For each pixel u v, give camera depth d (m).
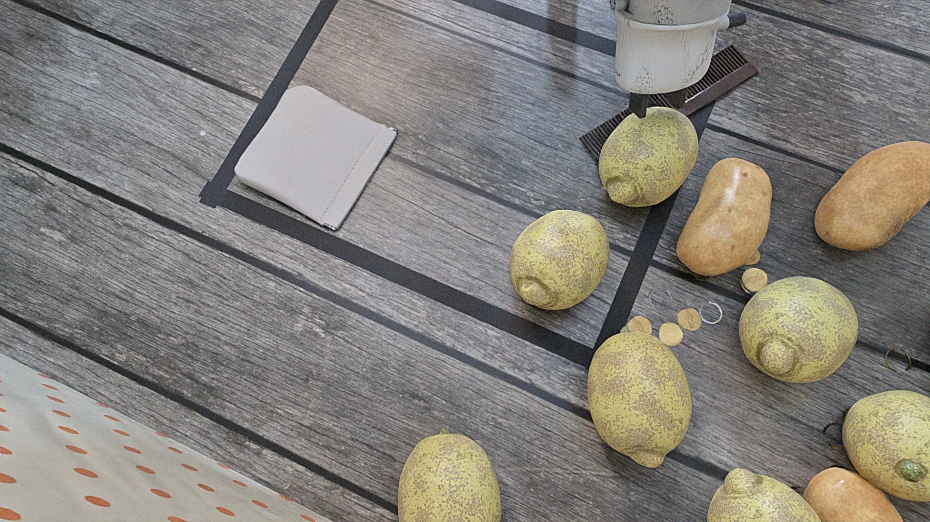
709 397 0.492
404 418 0.495
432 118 0.578
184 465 0.431
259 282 0.535
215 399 0.505
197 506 0.353
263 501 0.434
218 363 0.514
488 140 0.569
